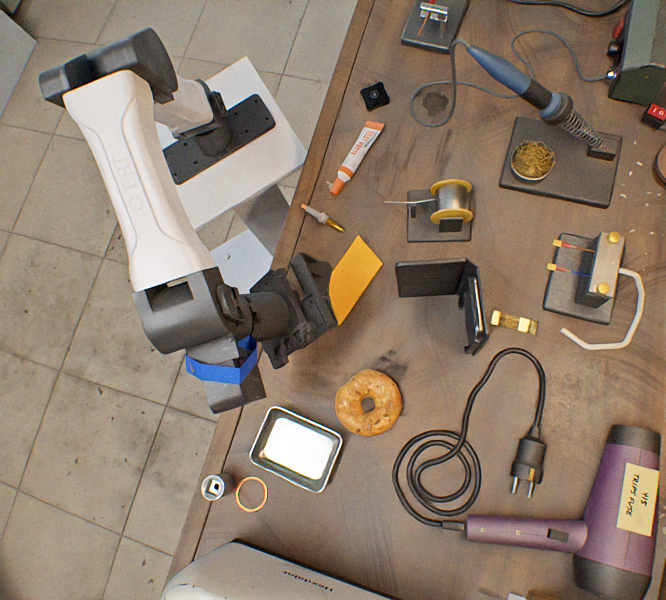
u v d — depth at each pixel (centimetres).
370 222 78.4
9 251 190.4
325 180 81.1
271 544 70.0
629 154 75.0
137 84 45.9
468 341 71.7
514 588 64.6
